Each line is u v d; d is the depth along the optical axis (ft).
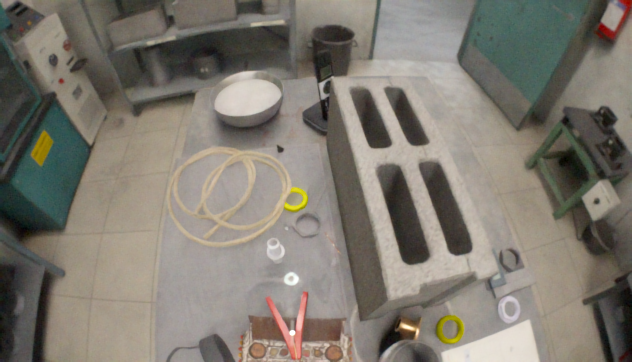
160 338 1.330
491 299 1.447
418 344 1.196
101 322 3.550
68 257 4.148
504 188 5.060
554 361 3.029
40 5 4.092
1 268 3.202
